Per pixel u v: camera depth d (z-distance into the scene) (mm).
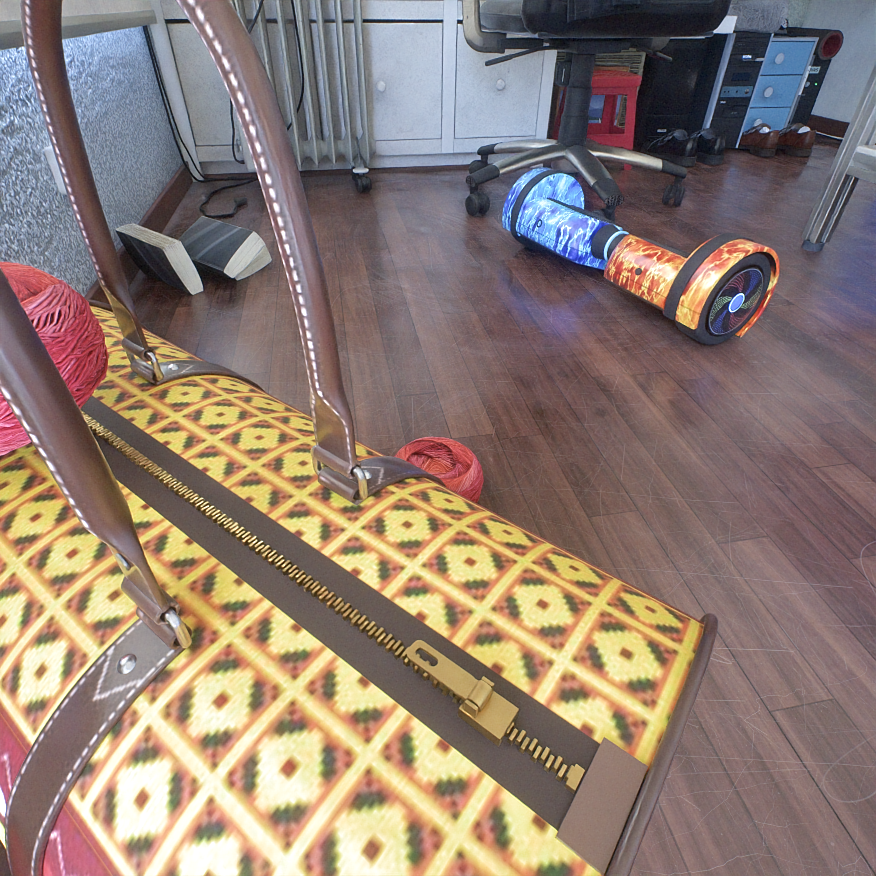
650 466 719
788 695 483
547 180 1211
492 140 1899
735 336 999
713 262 870
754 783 428
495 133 1884
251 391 361
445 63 1733
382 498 267
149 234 1090
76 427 146
